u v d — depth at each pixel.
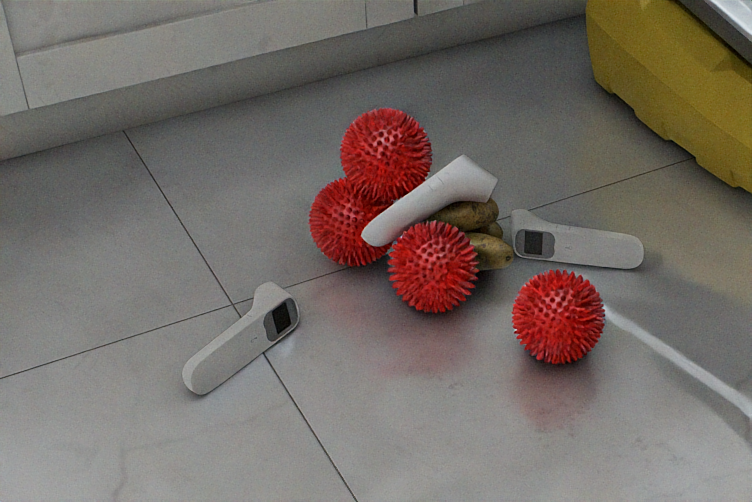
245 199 1.482
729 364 1.359
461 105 1.643
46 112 1.490
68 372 1.279
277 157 1.540
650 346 1.368
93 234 1.421
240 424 1.250
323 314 1.363
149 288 1.369
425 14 1.620
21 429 1.224
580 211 1.515
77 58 1.418
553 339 1.290
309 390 1.287
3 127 1.473
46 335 1.311
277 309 1.316
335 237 1.370
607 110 1.661
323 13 1.544
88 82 1.441
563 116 1.644
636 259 1.437
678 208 1.533
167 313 1.346
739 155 1.498
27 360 1.285
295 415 1.263
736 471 1.258
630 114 1.659
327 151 1.556
